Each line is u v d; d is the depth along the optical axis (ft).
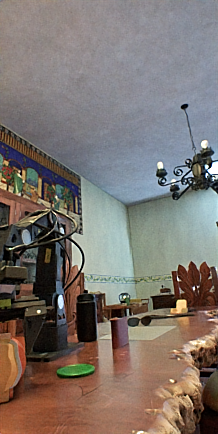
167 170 13.796
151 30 6.315
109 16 5.931
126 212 18.572
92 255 13.006
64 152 11.469
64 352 2.200
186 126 10.176
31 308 1.551
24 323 1.517
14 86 7.726
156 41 6.606
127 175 14.087
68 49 6.676
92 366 1.694
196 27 6.301
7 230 1.773
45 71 7.287
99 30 6.238
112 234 15.654
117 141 10.910
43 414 1.066
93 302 2.949
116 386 1.345
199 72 7.645
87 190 14.053
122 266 15.925
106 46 6.661
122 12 5.861
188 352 2.101
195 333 2.830
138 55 6.976
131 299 14.854
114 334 2.347
